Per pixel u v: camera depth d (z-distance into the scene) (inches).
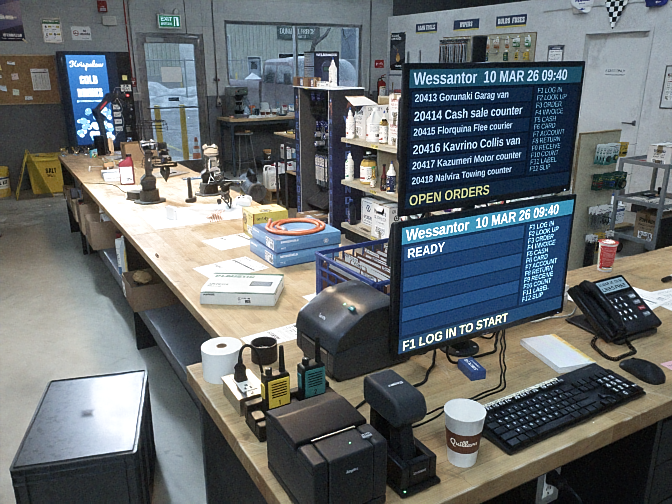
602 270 87.05
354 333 56.30
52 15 315.16
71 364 139.29
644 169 268.59
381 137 204.32
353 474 39.13
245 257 113.75
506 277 59.34
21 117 320.34
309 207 264.17
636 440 58.10
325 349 57.13
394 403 41.68
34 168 314.05
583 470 64.40
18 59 312.42
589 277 84.78
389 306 54.37
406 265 52.42
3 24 305.60
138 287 129.29
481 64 51.27
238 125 358.16
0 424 116.60
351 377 57.53
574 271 87.21
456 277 55.88
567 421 49.73
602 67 281.57
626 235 211.43
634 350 62.57
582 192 162.30
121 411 90.58
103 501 82.71
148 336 146.38
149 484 97.08
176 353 111.98
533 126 56.28
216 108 371.07
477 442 44.70
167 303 133.52
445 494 42.51
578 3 283.25
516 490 74.16
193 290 97.48
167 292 132.82
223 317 87.11
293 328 83.33
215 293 91.19
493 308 59.61
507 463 45.76
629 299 68.56
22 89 316.80
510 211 57.12
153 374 134.54
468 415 46.48
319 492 38.04
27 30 311.45
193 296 94.98
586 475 64.16
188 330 121.53
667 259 92.29
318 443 39.65
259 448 47.60
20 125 321.09
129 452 81.11
